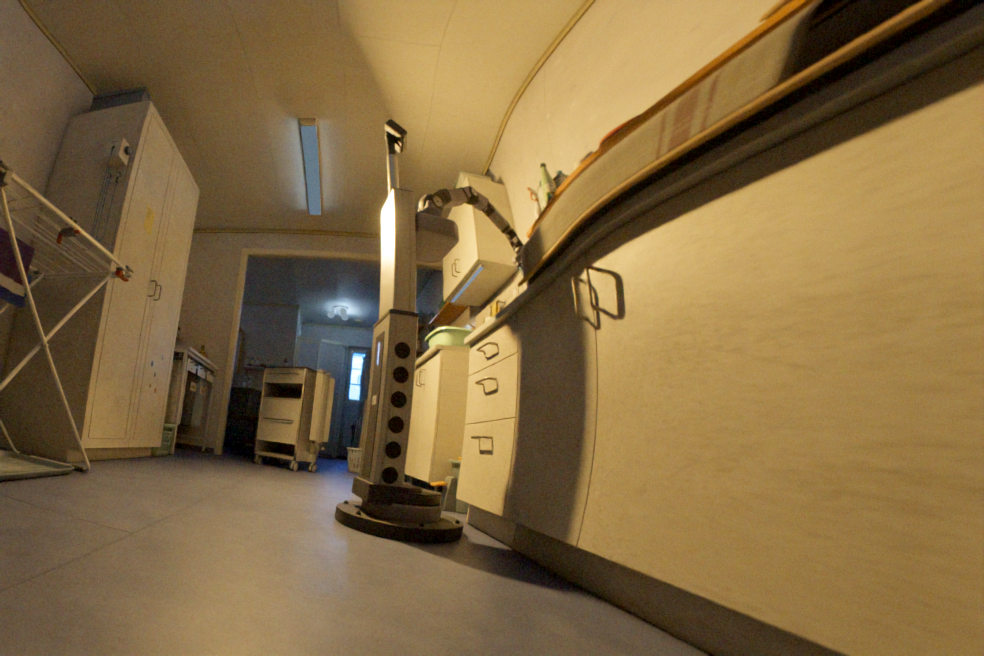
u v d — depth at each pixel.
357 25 1.406
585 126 1.054
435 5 1.186
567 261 0.649
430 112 1.942
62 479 1.398
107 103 2.121
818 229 0.339
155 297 2.421
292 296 6.092
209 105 2.398
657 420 0.395
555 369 0.779
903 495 0.298
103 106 2.125
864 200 0.331
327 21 1.441
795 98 0.417
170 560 0.743
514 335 1.068
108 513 1.031
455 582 0.709
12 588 0.495
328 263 4.702
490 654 0.363
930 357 0.299
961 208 0.309
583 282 0.596
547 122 1.243
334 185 3.119
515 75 1.367
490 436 1.198
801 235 0.343
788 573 0.322
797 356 0.328
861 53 0.394
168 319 2.663
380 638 0.477
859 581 0.306
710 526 0.349
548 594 0.521
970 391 0.291
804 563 0.318
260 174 3.160
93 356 1.860
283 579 0.709
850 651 0.311
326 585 0.693
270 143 2.729
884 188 0.328
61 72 1.914
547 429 0.802
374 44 1.515
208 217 4.049
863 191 0.333
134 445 2.383
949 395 0.294
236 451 5.071
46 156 2.034
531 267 0.821
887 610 0.302
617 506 0.435
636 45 0.977
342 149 2.628
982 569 0.286
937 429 0.294
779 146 0.371
